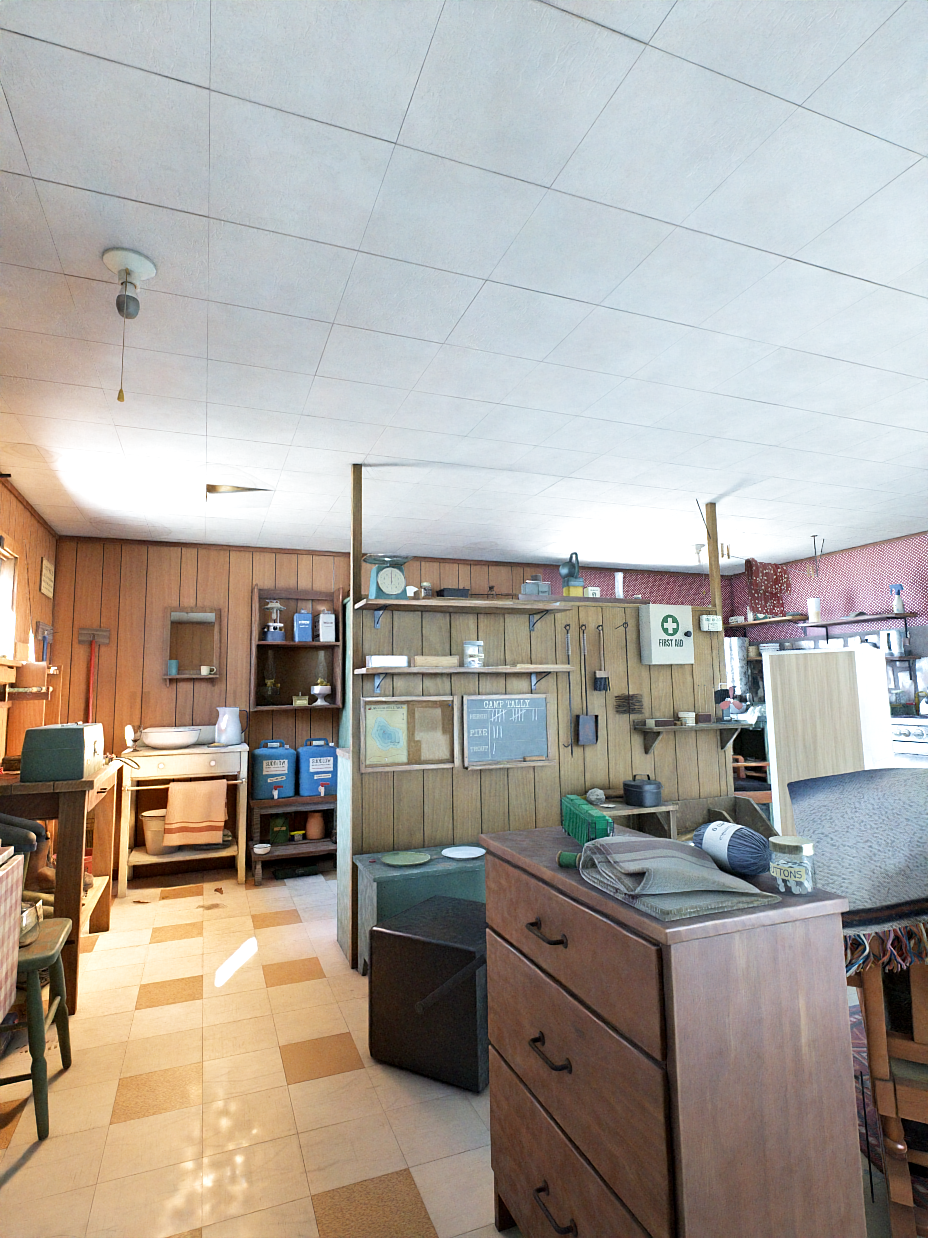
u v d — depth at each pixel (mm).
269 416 2443
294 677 4590
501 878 1385
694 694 3488
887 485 3425
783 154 1276
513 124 1197
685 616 3411
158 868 4162
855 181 1348
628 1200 955
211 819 3872
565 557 5166
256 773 4174
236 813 4321
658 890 965
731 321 1857
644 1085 928
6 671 3102
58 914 2374
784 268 1624
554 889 1188
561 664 3220
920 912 1135
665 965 914
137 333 1868
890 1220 1306
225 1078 1953
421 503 3611
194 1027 2256
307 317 1803
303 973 2675
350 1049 2100
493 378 2173
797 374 2182
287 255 1546
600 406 2405
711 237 1508
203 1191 1510
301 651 4627
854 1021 2213
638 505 3724
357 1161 1599
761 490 3474
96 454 2797
